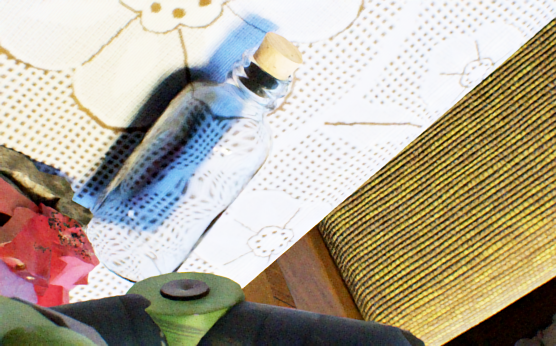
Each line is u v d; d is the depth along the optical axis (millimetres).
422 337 445
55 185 336
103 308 107
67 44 315
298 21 330
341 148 373
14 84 321
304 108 356
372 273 458
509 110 451
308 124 361
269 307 111
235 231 391
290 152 369
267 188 380
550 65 447
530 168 436
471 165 452
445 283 438
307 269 478
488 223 437
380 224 466
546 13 351
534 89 448
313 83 349
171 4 314
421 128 375
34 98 326
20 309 61
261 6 322
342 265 475
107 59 322
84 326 66
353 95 357
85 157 348
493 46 356
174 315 107
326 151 374
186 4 315
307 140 367
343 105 359
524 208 431
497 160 446
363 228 470
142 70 328
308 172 378
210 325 108
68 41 314
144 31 318
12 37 309
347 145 373
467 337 1750
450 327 445
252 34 329
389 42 344
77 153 346
